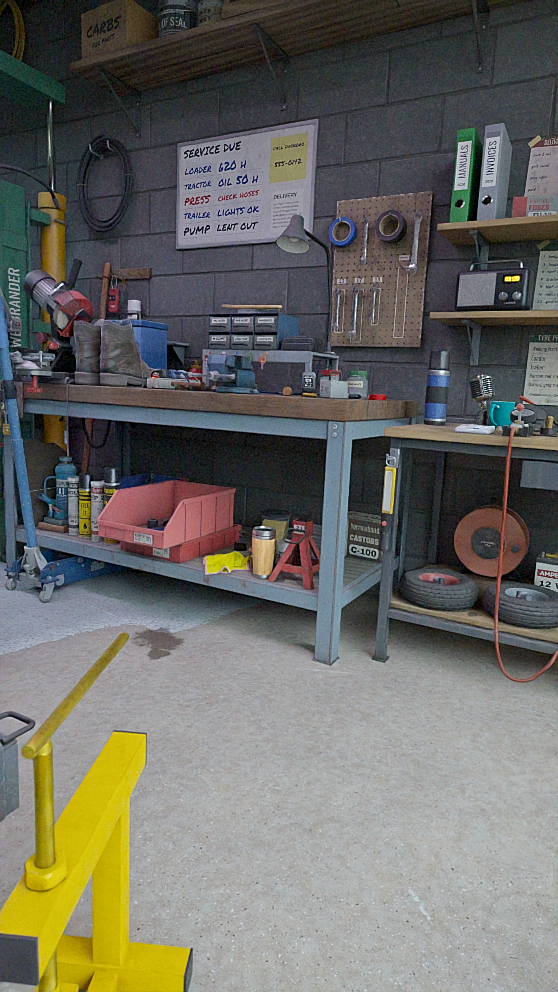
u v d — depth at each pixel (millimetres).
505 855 1223
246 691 1829
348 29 2391
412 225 2440
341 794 1384
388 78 2440
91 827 748
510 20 2208
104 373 2347
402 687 1900
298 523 2142
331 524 1961
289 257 2735
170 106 2930
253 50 2573
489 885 1146
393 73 2424
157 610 2440
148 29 2734
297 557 2179
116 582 2752
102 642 2120
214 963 966
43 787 643
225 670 1956
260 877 1139
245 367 2133
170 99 2931
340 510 1942
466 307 2240
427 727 1679
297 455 2842
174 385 2242
